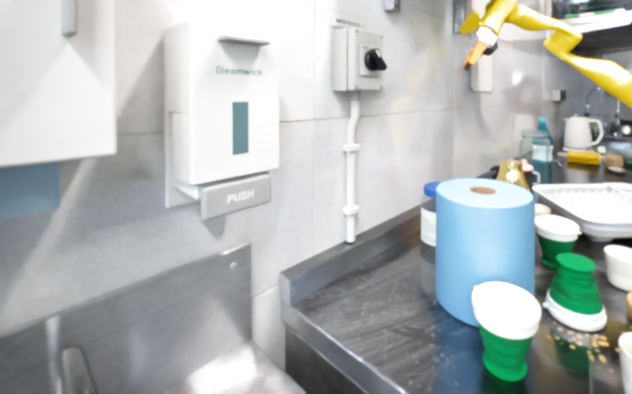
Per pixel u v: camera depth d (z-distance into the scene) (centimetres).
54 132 27.4
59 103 27.6
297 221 61.4
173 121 41.5
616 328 51.1
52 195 31.1
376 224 79.3
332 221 68.2
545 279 64.5
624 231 77.3
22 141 26.0
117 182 40.4
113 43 30.4
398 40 85.1
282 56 58.3
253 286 54.7
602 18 181.3
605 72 110.7
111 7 30.2
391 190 83.8
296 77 60.7
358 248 69.5
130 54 41.2
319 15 64.7
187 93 38.2
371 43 66.5
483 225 50.5
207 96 38.7
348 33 63.5
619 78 109.3
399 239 80.7
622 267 60.5
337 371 48.2
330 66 67.1
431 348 47.0
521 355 41.6
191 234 47.1
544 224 70.4
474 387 40.8
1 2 25.1
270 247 57.0
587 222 78.9
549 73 214.9
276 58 45.8
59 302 36.6
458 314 52.7
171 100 41.9
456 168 112.1
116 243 40.4
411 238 82.5
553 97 218.5
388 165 82.7
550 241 67.9
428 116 97.4
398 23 85.0
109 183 39.8
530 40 179.5
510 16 109.0
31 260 34.9
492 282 48.3
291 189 60.2
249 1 53.3
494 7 100.7
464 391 40.2
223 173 40.3
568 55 116.7
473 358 45.2
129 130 41.3
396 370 43.2
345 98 70.5
